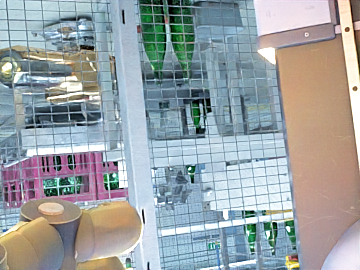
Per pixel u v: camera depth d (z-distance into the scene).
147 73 5.037
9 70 2.847
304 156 0.615
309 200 0.612
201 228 1.863
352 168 0.598
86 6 3.078
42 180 3.776
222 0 2.217
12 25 3.273
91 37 3.342
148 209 1.762
